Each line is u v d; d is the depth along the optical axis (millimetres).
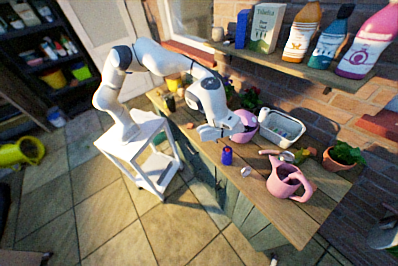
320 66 601
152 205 1638
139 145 1051
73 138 2551
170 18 1634
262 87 1007
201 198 1619
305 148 852
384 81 556
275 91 942
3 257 1121
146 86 3156
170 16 1623
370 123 615
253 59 765
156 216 1558
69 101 2964
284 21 715
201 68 610
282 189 635
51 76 2448
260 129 921
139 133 1123
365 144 704
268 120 957
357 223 946
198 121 1119
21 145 2096
